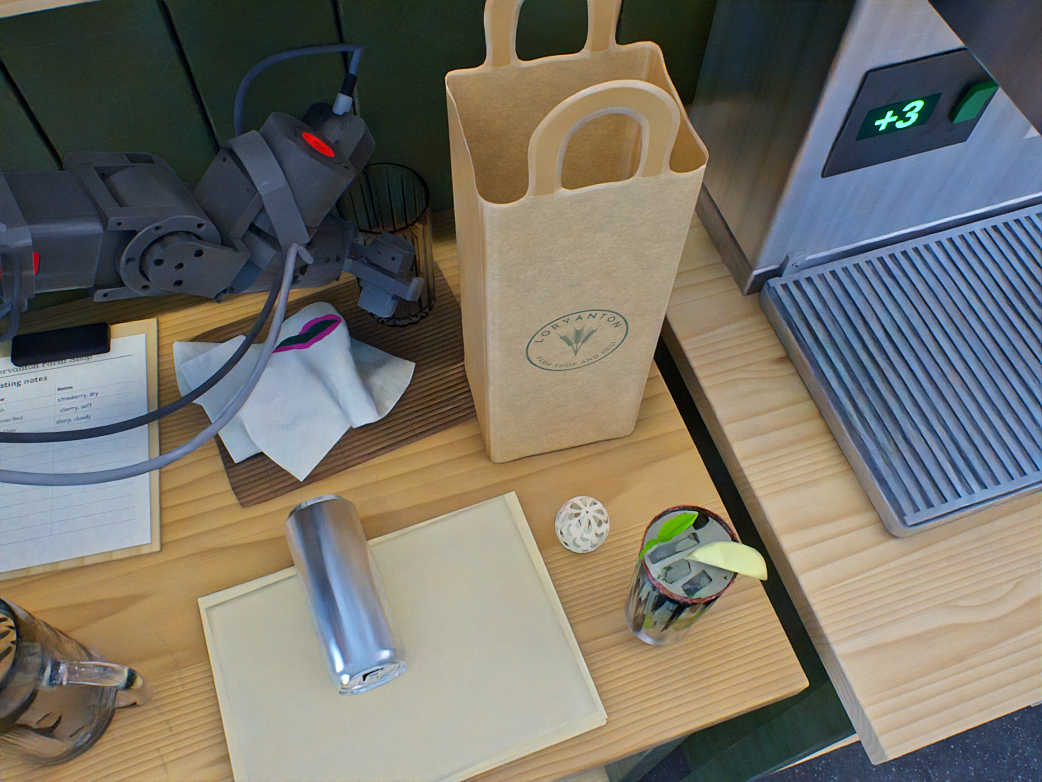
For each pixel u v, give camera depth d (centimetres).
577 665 69.6
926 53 65.9
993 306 84.9
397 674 67.9
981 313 84.4
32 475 37.8
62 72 66.7
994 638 72.4
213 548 74.6
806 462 79.7
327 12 69.7
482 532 74.8
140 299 86.7
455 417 80.7
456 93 56.0
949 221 89.1
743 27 74.3
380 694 68.2
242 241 56.2
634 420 78.3
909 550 75.9
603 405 74.2
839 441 79.9
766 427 81.4
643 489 78.1
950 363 84.7
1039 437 78.1
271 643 69.9
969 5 50.5
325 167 54.5
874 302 84.8
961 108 71.9
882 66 65.5
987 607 73.7
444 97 80.7
